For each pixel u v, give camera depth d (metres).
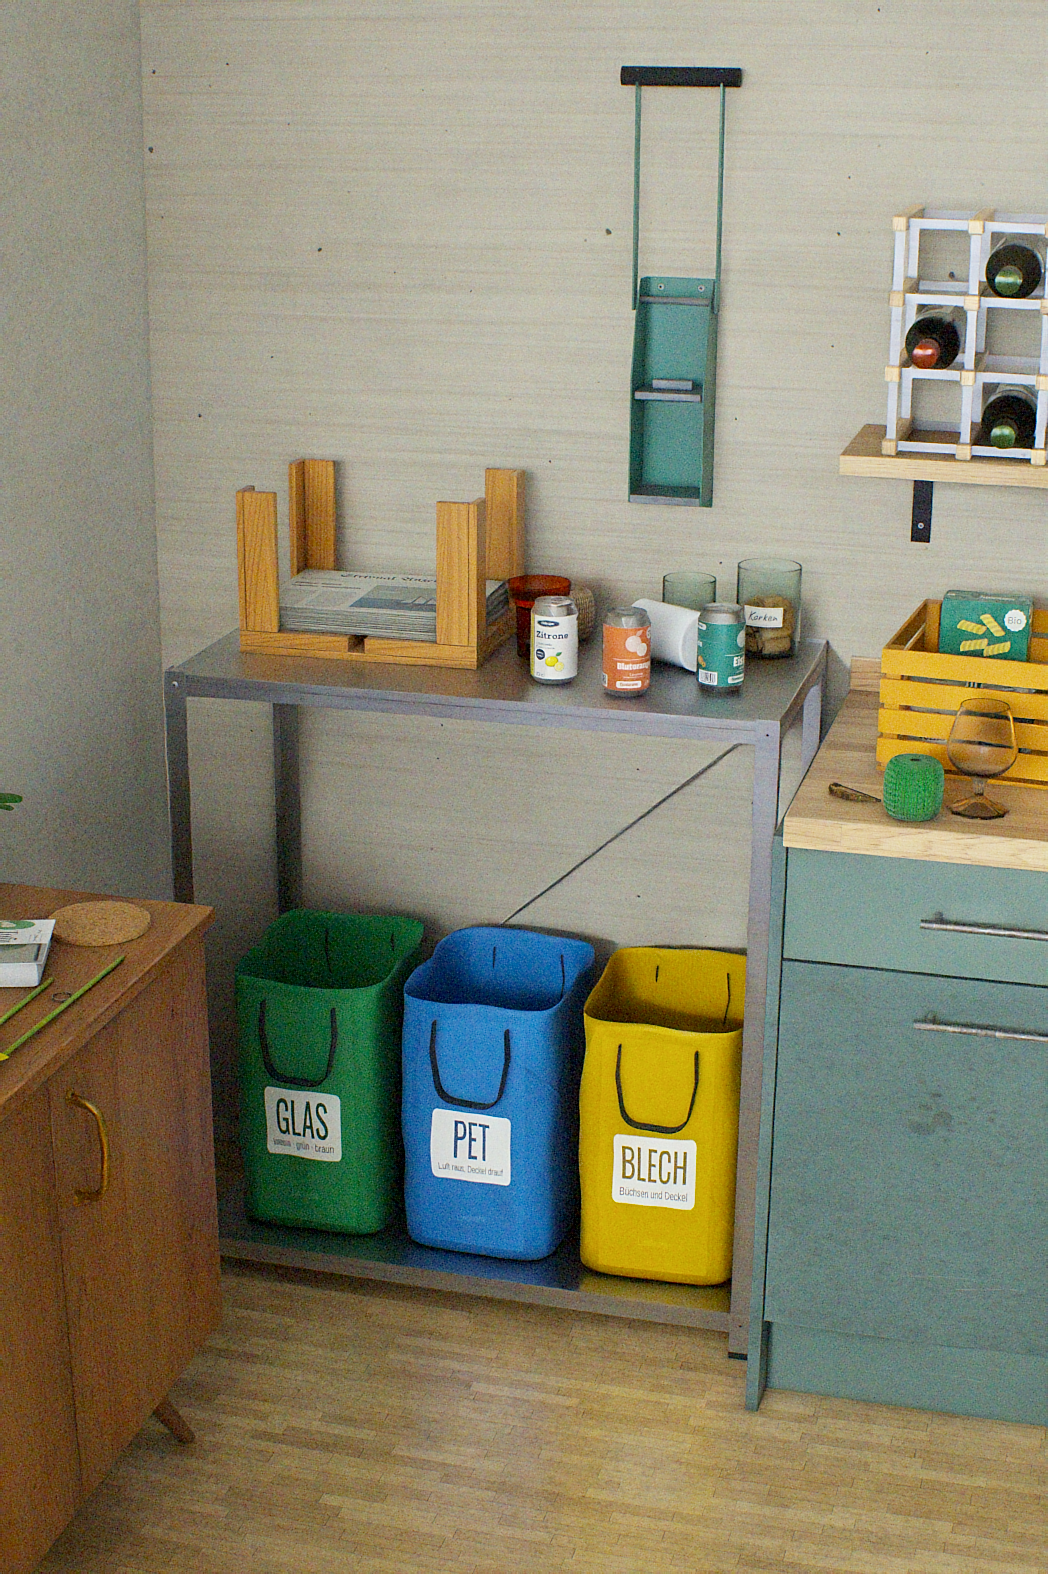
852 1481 3.081
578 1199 3.617
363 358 3.515
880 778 3.055
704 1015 3.606
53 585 3.363
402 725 3.693
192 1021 2.897
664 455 3.432
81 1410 2.664
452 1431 3.193
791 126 3.233
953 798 2.979
